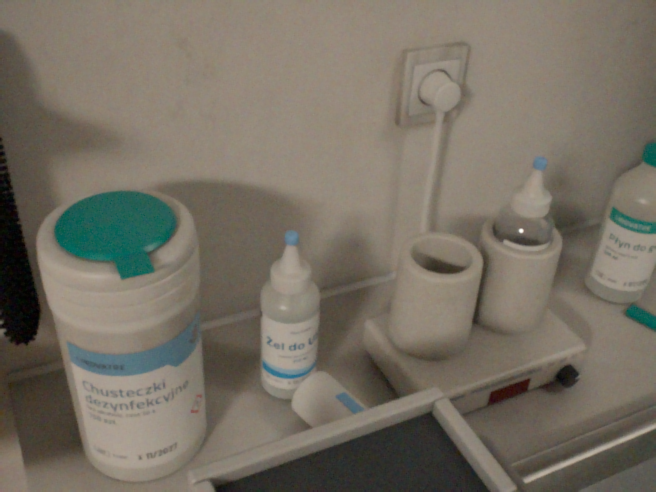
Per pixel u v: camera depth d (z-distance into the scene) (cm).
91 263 53.4
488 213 93.7
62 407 73.0
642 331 86.2
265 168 75.1
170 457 65.9
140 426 62.1
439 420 53.6
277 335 70.0
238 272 81.3
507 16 77.6
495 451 56.3
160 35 62.8
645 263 86.1
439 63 75.6
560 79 86.1
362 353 81.1
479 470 50.0
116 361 57.4
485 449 50.5
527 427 73.9
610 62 88.1
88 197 58.9
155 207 58.3
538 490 67.8
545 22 80.3
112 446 63.6
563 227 101.6
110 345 56.4
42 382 75.4
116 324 55.2
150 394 60.3
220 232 77.2
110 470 65.9
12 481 84.1
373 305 87.5
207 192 73.7
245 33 66.1
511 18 78.0
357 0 69.0
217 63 66.5
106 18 60.1
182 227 57.4
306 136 75.1
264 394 75.7
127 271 52.1
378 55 73.4
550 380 77.5
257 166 74.6
